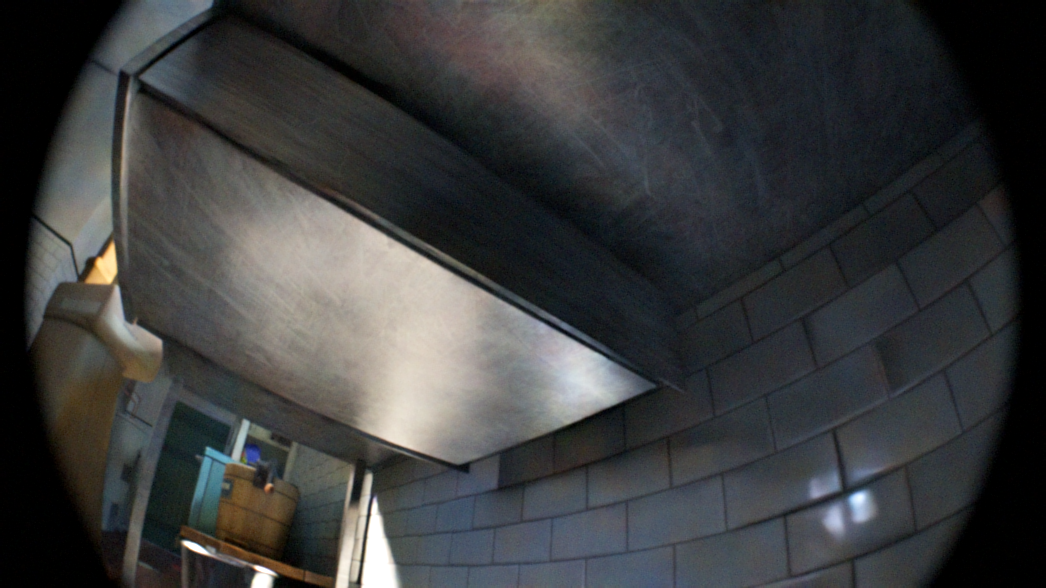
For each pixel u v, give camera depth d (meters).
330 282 0.402
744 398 0.512
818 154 0.421
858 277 0.438
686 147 0.443
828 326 0.453
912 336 0.349
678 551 0.474
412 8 0.340
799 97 0.372
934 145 0.363
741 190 0.477
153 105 0.240
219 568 0.630
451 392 0.554
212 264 0.389
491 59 0.383
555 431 0.772
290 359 0.525
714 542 0.443
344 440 1.187
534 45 0.370
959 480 0.235
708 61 0.362
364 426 0.673
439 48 0.374
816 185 0.454
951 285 0.320
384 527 1.104
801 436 0.423
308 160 0.306
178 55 0.247
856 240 0.457
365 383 0.555
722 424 0.521
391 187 0.354
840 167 0.428
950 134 0.342
